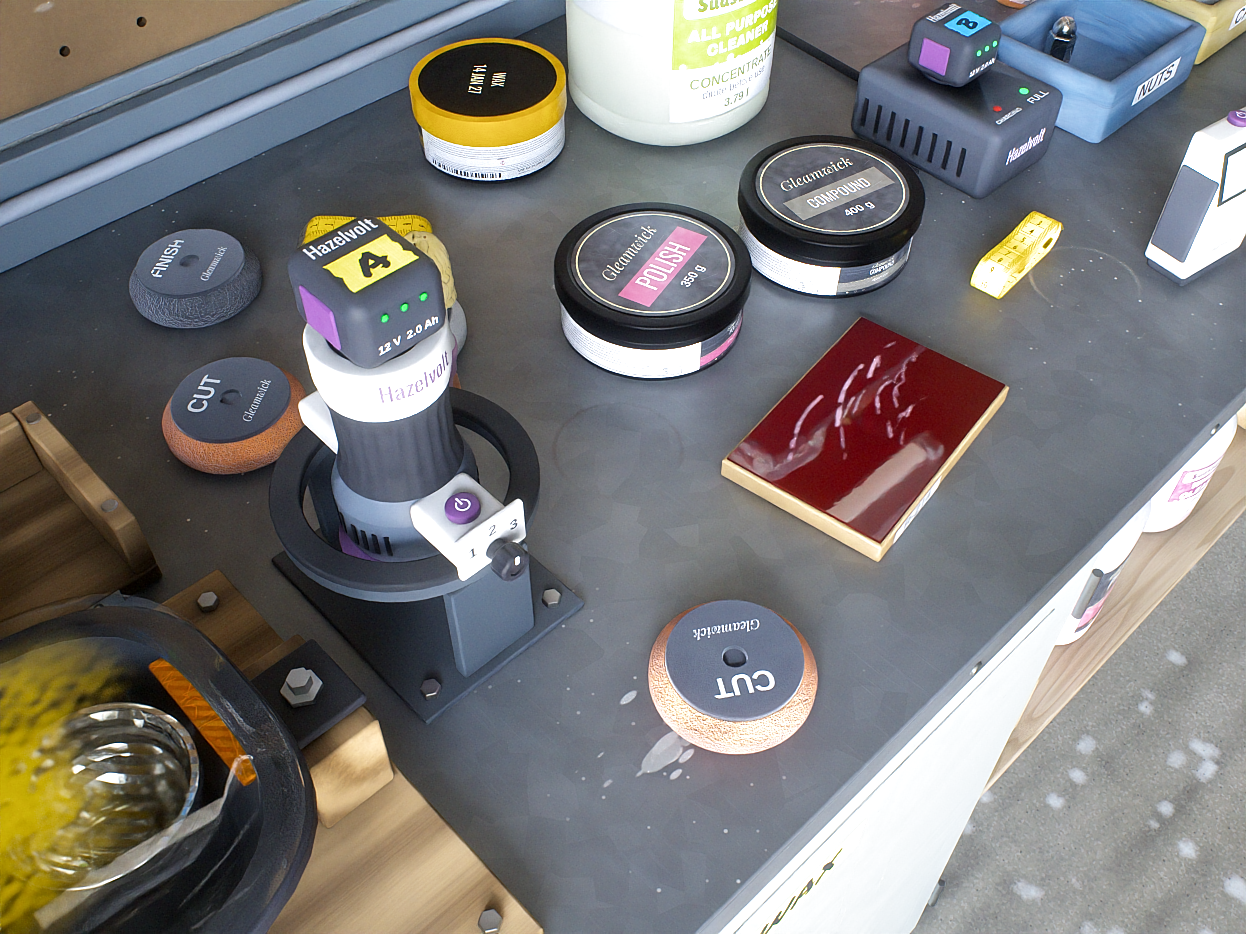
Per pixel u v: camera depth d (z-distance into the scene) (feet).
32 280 2.543
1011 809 4.938
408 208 2.717
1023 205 2.745
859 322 2.410
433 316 1.547
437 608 1.989
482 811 1.769
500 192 2.759
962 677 1.969
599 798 1.784
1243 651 5.449
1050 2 3.074
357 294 1.463
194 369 2.371
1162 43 3.065
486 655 1.903
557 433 2.267
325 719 1.604
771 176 2.551
